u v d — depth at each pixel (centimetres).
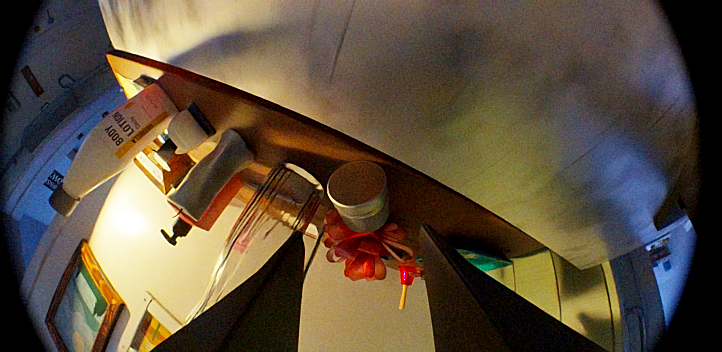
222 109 15.3
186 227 19.7
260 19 5.0
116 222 23.3
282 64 6.6
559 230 7.8
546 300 17.3
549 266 20.9
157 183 34.3
